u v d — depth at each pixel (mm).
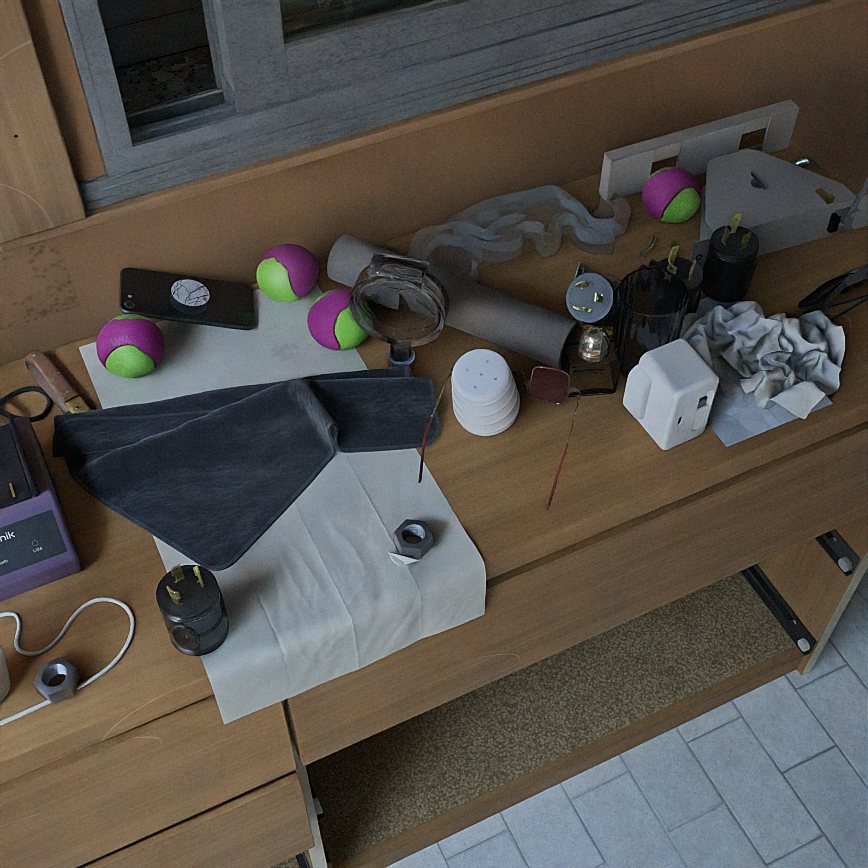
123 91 1173
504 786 1622
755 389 1111
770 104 1454
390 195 1279
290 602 992
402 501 1059
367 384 1127
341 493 1065
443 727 1682
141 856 1148
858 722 1735
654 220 1305
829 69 1456
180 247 1201
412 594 999
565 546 1066
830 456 1192
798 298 1226
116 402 1135
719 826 1636
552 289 1235
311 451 1091
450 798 1615
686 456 1092
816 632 1698
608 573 1157
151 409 1118
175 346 1182
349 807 1607
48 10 960
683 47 1300
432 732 1677
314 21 1120
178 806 1105
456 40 1171
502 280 1244
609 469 1083
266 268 1180
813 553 1631
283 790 1185
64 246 1136
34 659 959
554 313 1146
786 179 1290
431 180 1290
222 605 942
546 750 1659
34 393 1144
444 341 1187
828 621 1657
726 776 1682
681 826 1636
